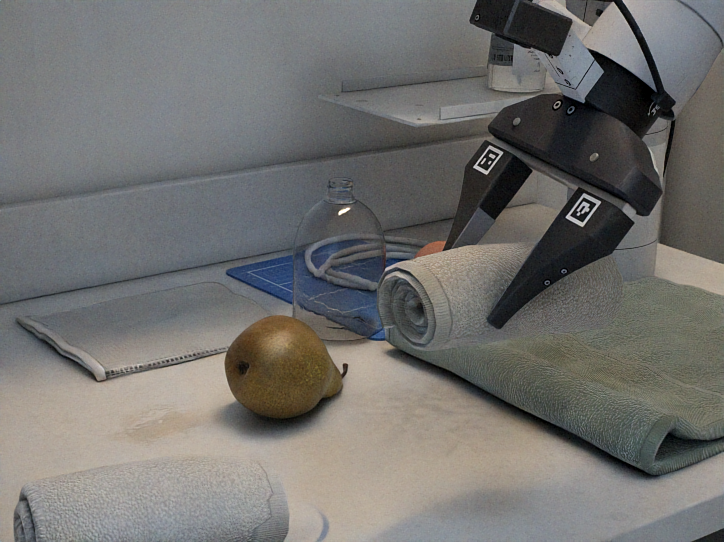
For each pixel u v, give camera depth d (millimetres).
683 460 960
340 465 953
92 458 955
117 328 1200
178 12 1302
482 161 883
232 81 1358
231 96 1361
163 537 792
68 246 1277
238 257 1396
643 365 1095
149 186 1317
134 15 1275
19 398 1051
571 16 859
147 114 1310
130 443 979
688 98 824
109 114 1286
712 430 975
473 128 1567
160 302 1249
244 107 1374
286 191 1410
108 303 1243
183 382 1088
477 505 901
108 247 1302
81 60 1255
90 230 1286
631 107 811
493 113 1301
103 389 1071
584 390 993
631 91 809
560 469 954
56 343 1140
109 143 1294
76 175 1282
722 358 1143
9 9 1201
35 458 953
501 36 795
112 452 965
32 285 1265
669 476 948
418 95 1377
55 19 1229
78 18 1242
